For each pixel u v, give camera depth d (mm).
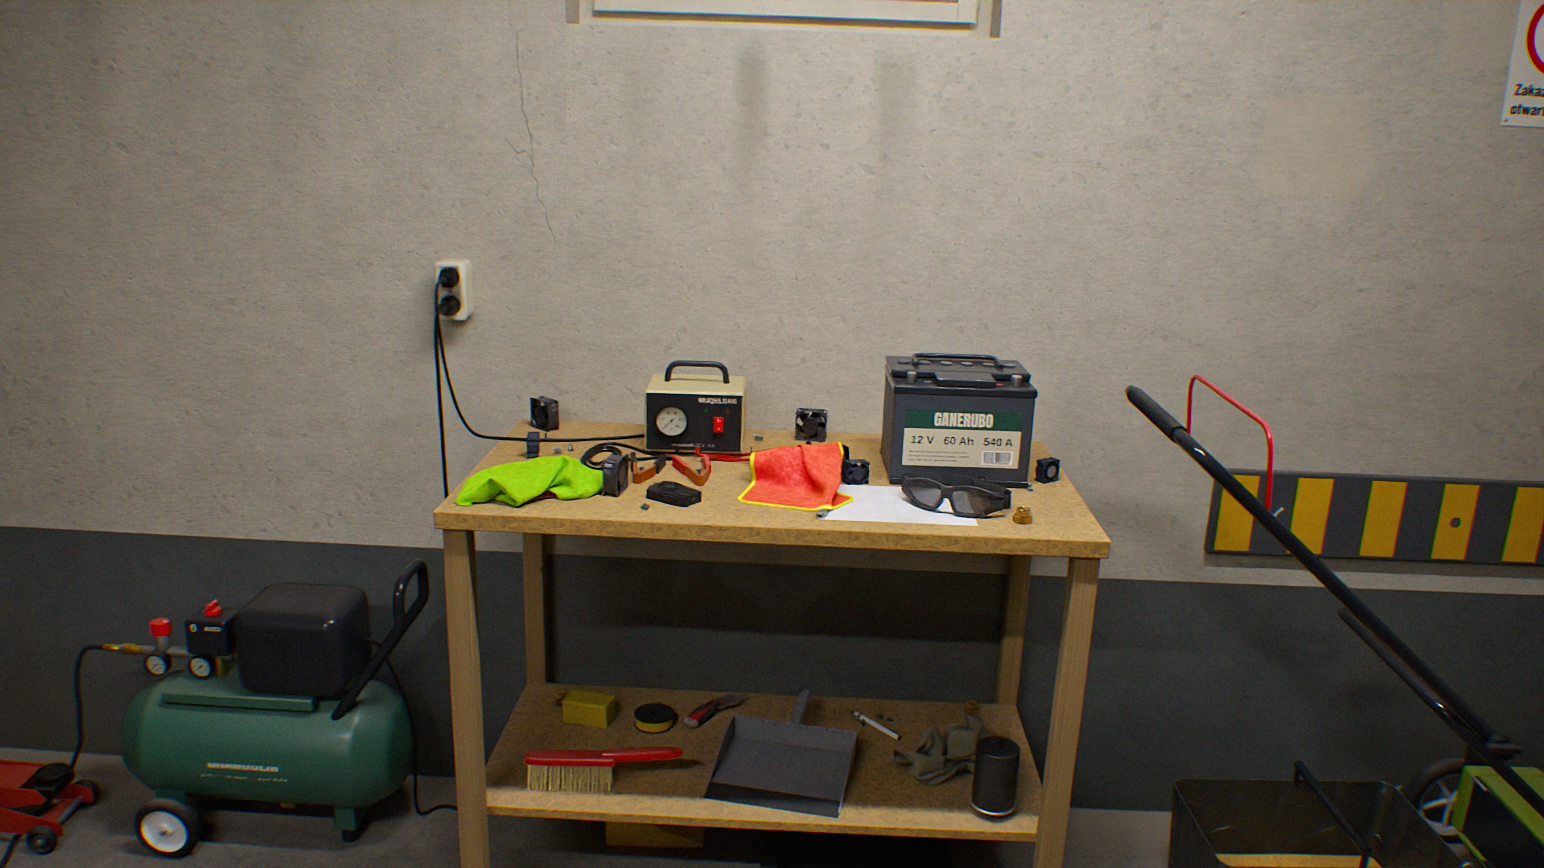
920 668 2454
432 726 2534
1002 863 2338
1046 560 2378
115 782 2484
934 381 1996
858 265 2226
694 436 2100
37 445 2386
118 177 2226
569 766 2082
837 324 2258
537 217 2221
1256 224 2177
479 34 2132
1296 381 2257
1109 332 2244
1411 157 2133
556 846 2343
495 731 2531
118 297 2293
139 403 2353
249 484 2393
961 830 1978
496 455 2085
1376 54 2085
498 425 2339
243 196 2229
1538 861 2039
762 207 2202
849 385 2291
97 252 2269
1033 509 1901
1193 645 2418
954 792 2088
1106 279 2216
